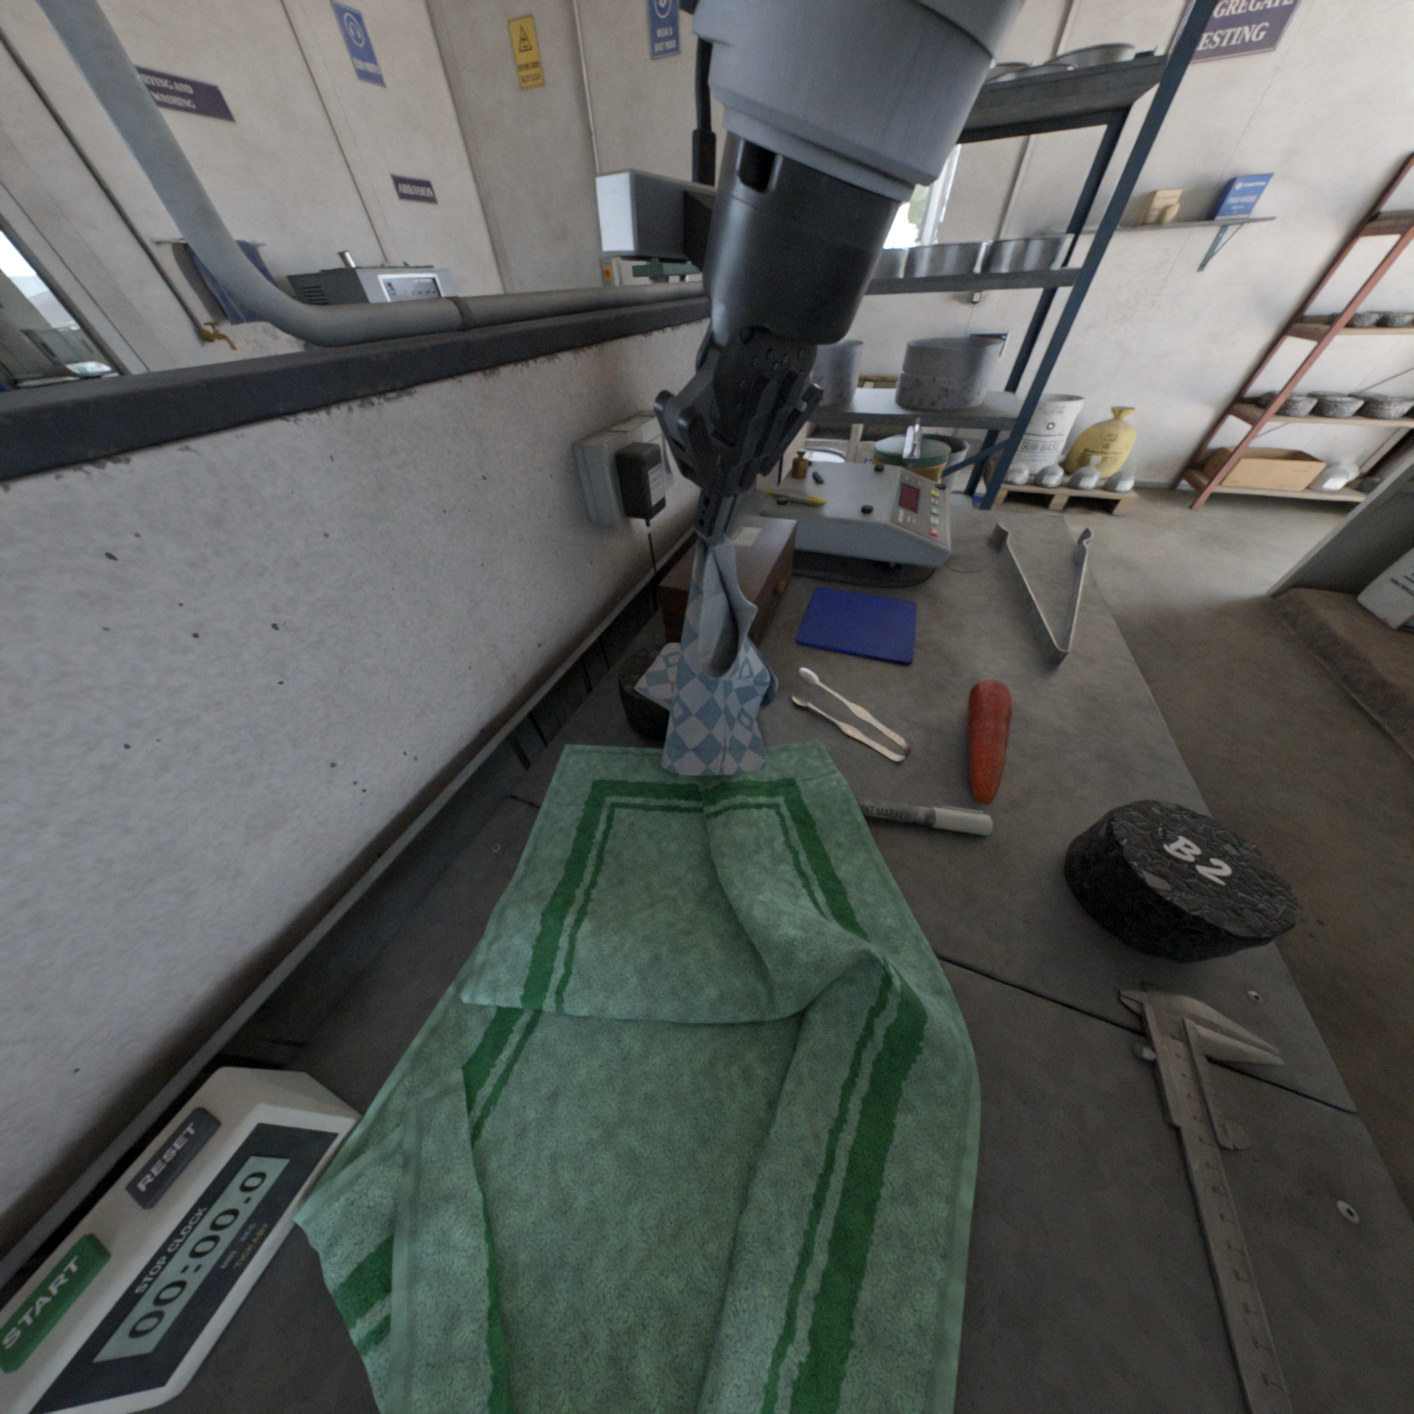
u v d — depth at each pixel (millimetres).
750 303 176
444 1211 221
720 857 348
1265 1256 211
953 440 1710
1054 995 289
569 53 2668
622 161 2907
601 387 462
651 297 556
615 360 473
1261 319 2399
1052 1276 210
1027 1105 252
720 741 373
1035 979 296
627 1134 248
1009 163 2356
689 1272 213
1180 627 1901
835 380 1535
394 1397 185
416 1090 266
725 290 178
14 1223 207
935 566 648
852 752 442
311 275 2341
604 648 529
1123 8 1966
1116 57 1022
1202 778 1355
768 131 141
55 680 182
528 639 448
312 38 2320
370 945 317
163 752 217
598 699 515
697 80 186
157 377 214
